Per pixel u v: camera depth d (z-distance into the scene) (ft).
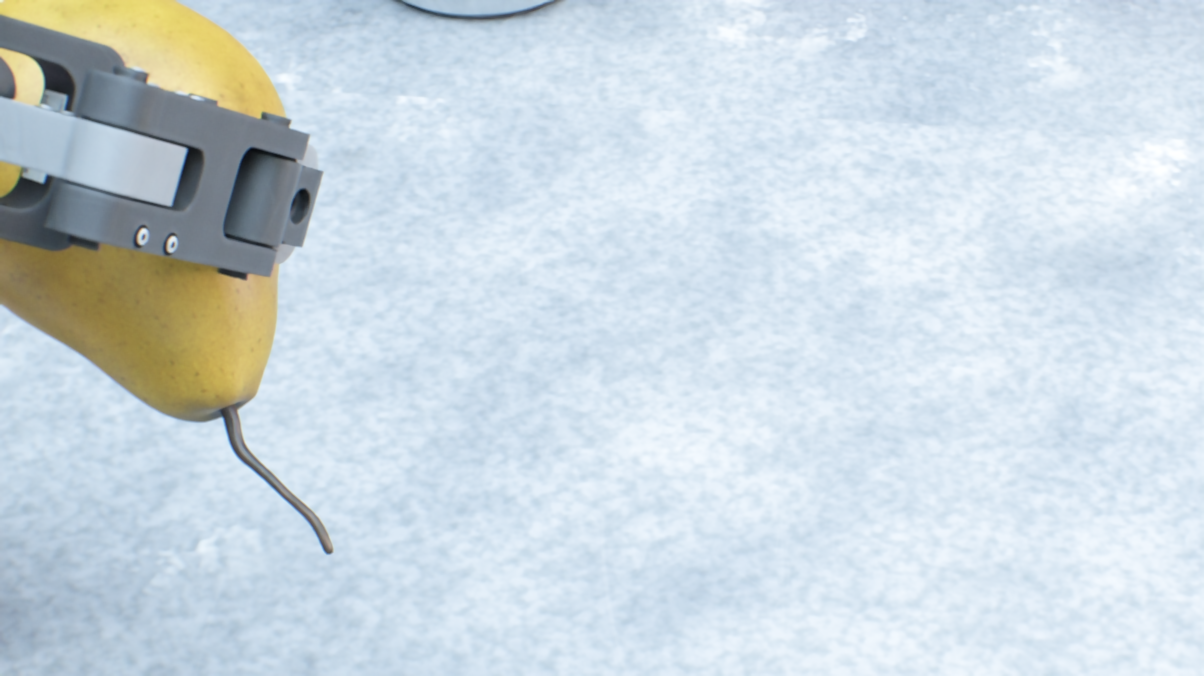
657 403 2.244
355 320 2.316
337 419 2.224
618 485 2.172
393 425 2.220
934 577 2.101
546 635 2.051
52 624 2.051
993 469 2.191
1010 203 2.447
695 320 2.322
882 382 2.267
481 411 2.234
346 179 2.460
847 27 2.648
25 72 1.760
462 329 2.309
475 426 2.220
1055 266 2.382
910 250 2.396
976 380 2.270
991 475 2.186
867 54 2.615
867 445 2.210
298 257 2.377
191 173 1.519
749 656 2.038
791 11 2.667
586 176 2.468
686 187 2.458
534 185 2.457
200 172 1.517
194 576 2.090
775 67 2.597
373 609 2.068
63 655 2.028
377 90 2.561
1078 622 2.068
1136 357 2.295
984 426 2.229
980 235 2.413
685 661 2.033
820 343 2.302
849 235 2.410
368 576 2.093
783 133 2.520
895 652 2.043
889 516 2.150
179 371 1.777
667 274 2.367
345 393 2.248
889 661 2.036
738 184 2.462
